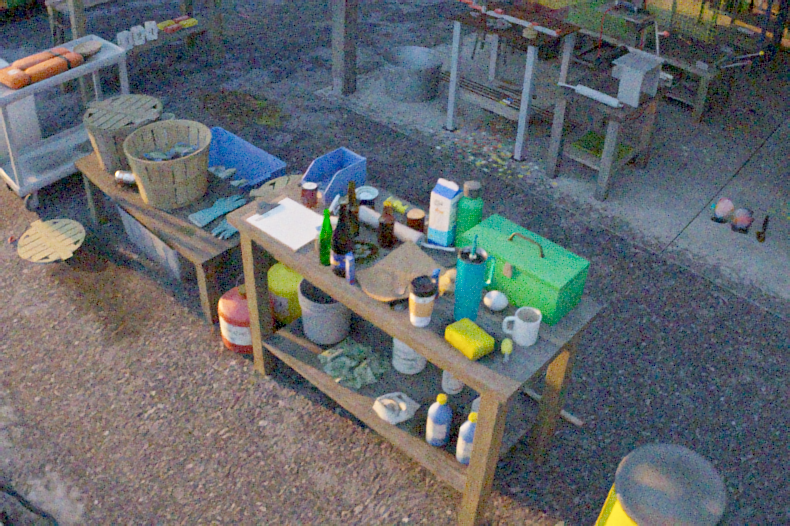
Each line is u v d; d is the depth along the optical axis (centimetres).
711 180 493.3
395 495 281.9
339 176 293.1
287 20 717.2
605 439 307.2
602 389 331.5
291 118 539.2
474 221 260.8
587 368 342.5
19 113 466.2
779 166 518.2
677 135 547.1
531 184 475.9
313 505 276.2
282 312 355.7
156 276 385.4
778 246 431.0
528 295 241.6
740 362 346.5
